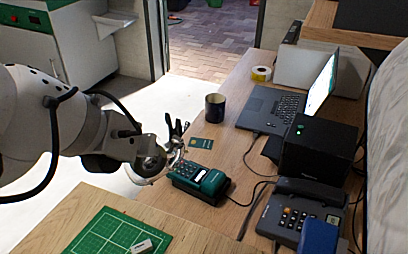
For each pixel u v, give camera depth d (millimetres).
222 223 826
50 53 2339
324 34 450
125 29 2762
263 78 1426
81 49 2488
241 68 1554
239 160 1018
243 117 1185
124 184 1924
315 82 1262
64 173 2001
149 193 906
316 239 318
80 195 736
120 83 2937
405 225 123
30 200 1829
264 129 1125
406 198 130
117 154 383
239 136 1119
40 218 1730
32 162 326
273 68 1552
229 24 4252
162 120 2464
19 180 1954
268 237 783
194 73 3113
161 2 2712
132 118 354
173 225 669
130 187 1905
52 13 2159
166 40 2949
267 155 953
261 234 791
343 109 1260
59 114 314
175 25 4215
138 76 3007
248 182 941
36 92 294
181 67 3217
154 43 2765
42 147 323
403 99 181
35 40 2326
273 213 821
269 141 1007
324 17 482
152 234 649
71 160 2096
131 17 2582
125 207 707
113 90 2833
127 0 2591
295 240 743
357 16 423
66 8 2258
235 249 626
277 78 1393
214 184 855
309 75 1327
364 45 437
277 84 1423
